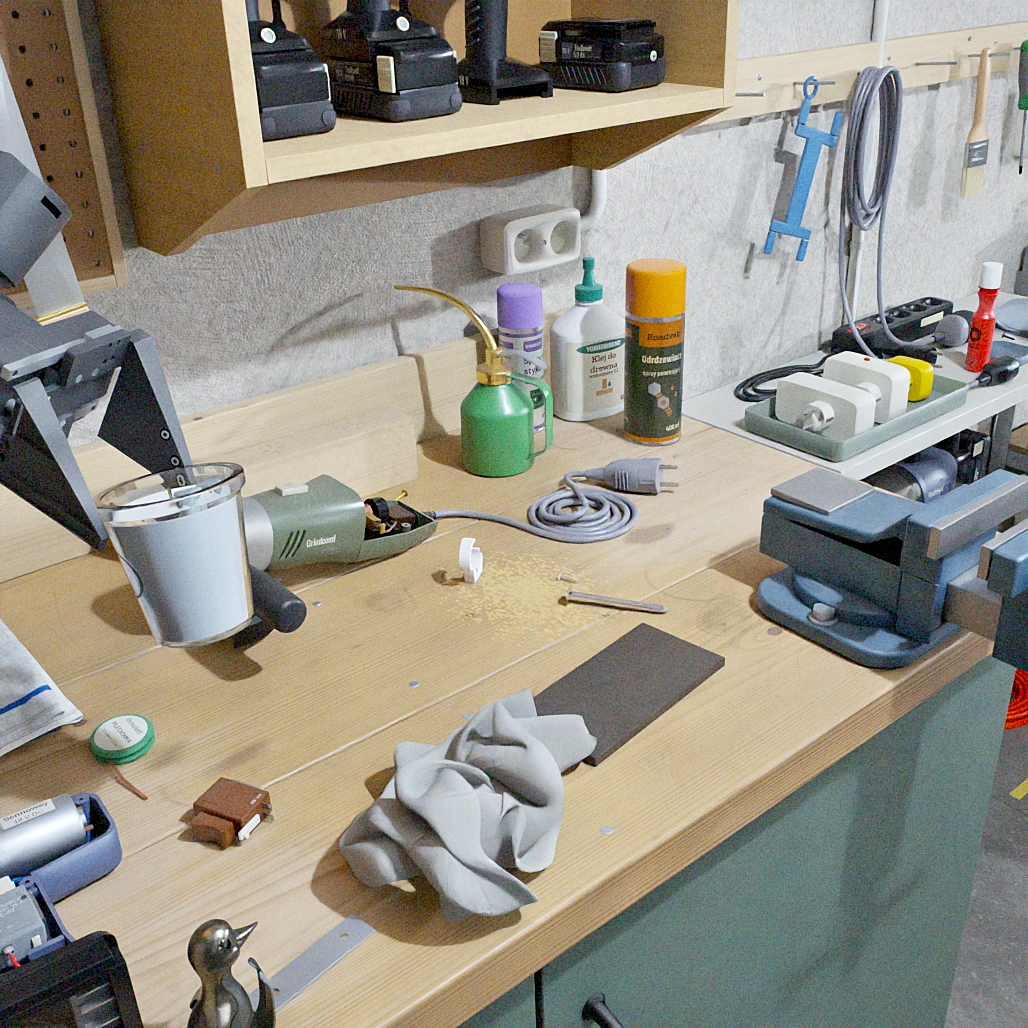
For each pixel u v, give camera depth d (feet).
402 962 2.120
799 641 3.023
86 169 3.184
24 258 2.283
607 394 4.389
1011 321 6.052
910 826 3.460
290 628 2.820
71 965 1.820
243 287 3.697
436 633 3.111
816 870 3.141
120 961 1.853
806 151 5.022
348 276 3.934
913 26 5.468
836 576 3.052
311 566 3.463
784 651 2.984
